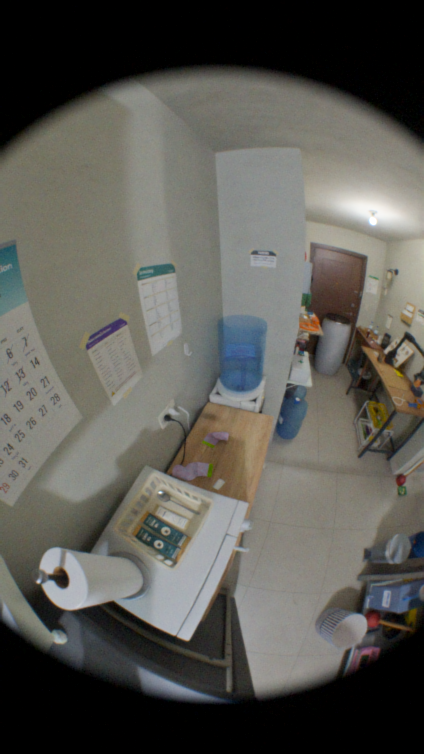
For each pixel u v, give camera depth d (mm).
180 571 267
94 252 276
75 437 341
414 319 1150
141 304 484
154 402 656
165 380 702
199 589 229
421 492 869
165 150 240
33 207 92
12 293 141
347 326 2131
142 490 392
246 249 858
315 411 2105
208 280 864
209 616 314
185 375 855
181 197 445
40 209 107
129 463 553
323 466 1506
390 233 977
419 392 1008
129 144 141
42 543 180
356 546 782
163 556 292
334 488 1296
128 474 550
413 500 856
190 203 507
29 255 142
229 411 1048
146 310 512
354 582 518
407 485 1021
